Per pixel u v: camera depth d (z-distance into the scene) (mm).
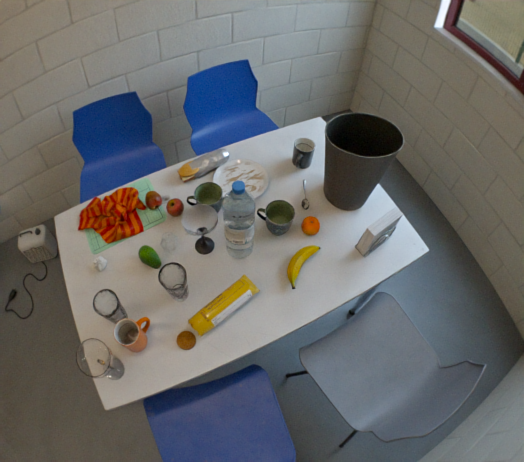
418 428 834
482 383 1540
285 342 1688
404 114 2135
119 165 1658
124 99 1467
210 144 1746
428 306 1809
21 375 1429
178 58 1626
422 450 1356
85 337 931
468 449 1025
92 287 1022
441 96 1763
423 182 2233
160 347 942
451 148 1869
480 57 1412
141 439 1362
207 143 1746
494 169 1606
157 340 952
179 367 915
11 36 969
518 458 611
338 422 1468
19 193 1683
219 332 979
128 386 868
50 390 1421
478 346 1668
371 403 1120
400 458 1343
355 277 1092
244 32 1678
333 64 2180
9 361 1456
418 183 2290
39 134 1494
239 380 1154
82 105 1533
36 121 1424
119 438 1347
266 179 1262
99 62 1395
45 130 1502
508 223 1623
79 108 1388
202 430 1051
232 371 1595
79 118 1422
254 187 1254
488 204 1737
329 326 1740
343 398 1123
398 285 1876
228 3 1478
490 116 1483
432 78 1761
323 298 1051
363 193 1138
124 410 1434
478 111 1550
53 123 1503
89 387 1472
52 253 1789
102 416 1398
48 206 1905
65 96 1428
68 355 1547
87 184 1571
